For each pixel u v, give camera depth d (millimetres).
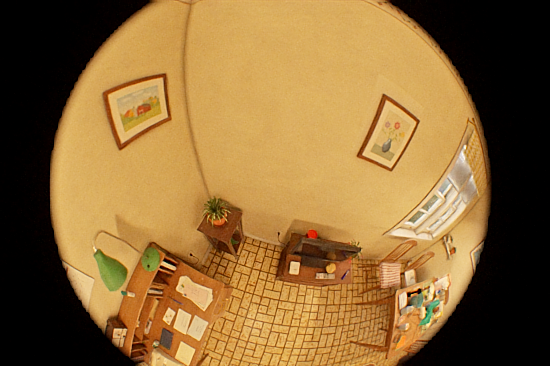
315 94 436
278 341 698
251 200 1051
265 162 757
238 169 848
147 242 491
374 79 291
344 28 170
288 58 348
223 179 958
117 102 167
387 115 361
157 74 274
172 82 394
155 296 362
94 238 117
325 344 617
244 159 778
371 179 628
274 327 832
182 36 233
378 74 265
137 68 165
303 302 1063
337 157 612
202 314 440
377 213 793
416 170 457
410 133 350
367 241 1102
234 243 1286
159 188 569
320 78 379
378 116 383
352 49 235
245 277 1240
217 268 1260
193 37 265
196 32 243
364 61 253
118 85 128
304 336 738
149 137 416
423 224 776
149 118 366
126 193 347
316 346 614
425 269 796
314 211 954
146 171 454
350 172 646
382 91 310
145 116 339
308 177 753
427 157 369
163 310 363
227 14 182
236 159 793
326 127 525
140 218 445
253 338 710
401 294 465
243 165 814
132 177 373
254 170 821
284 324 863
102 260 115
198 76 446
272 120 571
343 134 520
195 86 489
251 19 215
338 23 160
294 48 309
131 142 322
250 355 531
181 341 244
